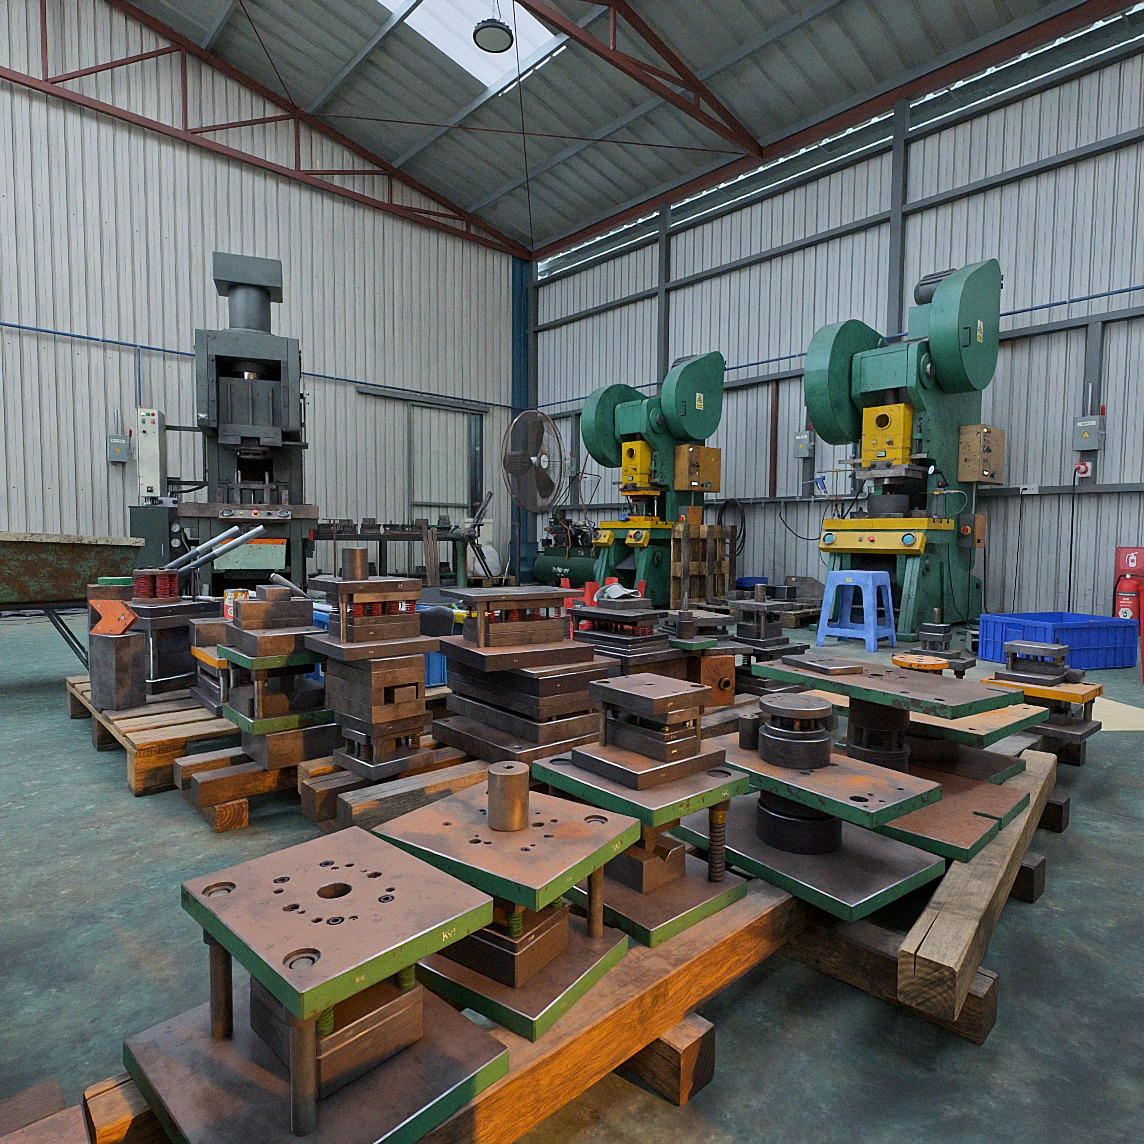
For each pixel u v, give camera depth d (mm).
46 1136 391
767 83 6522
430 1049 682
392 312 8683
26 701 2751
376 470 8626
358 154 8190
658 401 6354
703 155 7601
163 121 6924
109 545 2883
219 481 6042
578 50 6509
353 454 8410
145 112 6826
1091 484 5291
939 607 5046
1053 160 5396
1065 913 1256
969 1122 803
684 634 2156
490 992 768
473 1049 683
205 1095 624
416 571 7662
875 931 1066
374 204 8305
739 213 7554
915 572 4669
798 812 1111
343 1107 612
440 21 6401
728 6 5805
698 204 8238
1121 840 1564
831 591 4305
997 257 5784
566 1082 732
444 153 8218
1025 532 5701
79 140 6481
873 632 4120
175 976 1055
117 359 6760
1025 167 5532
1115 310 5230
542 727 1610
